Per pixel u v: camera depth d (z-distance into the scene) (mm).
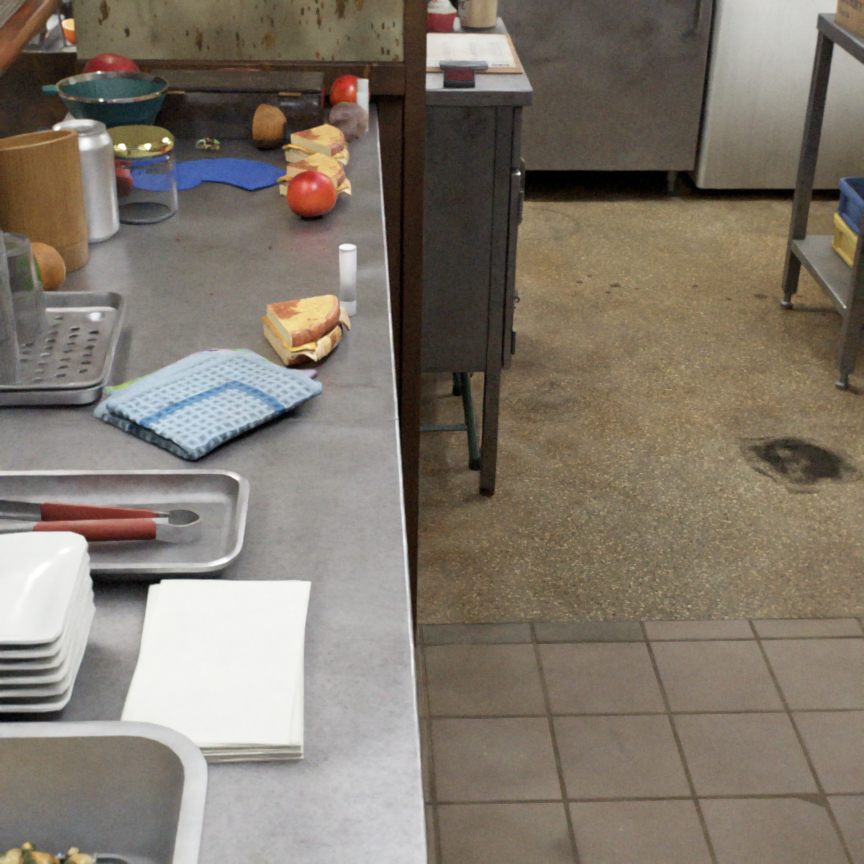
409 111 2055
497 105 2581
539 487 3011
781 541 2844
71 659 851
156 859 737
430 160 2628
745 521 2908
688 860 2076
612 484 3028
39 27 1720
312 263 1506
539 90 4422
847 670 2480
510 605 2630
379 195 1703
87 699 868
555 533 2852
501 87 2579
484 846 2091
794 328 3771
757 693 2419
